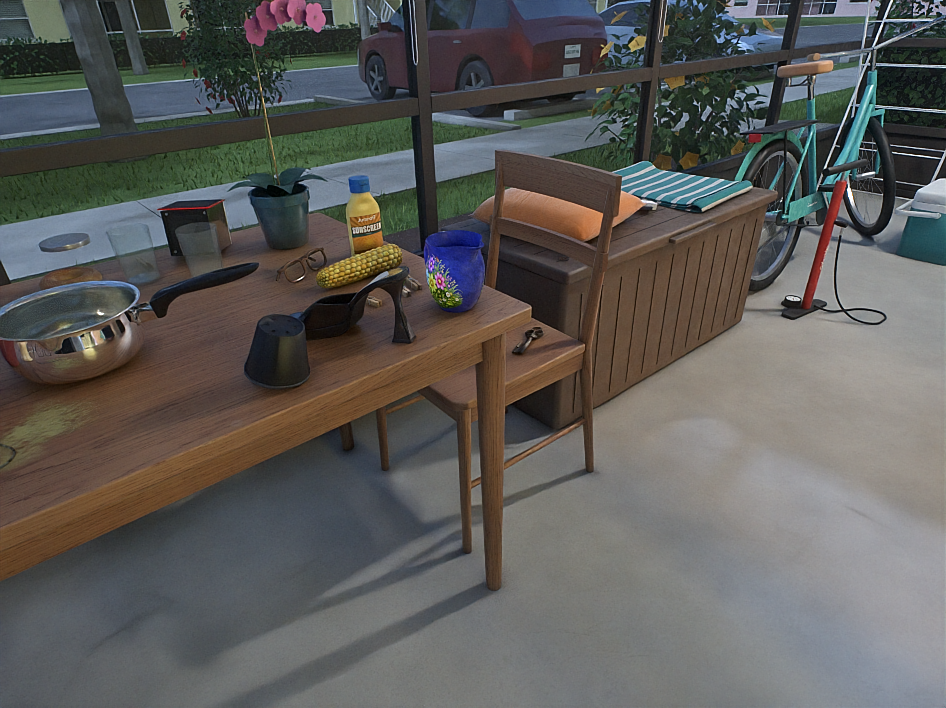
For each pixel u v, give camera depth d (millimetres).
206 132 1479
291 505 1647
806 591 1355
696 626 1288
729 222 2093
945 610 1302
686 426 1900
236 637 1300
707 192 2126
